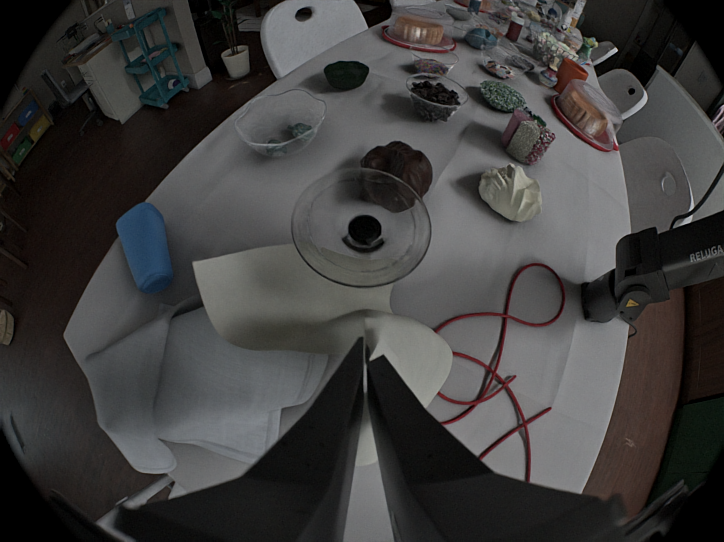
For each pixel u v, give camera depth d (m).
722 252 0.108
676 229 0.171
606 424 0.253
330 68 0.435
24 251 1.030
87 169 1.332
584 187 0.412
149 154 1.363
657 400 0.903
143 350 0.175
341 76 0.423
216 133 0.408
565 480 0.226
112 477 0.655
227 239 0.330
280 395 0.187
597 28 1.831
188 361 0.182
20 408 0.603
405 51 0.554
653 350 1.025
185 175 0.370
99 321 0.271
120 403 0.157
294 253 0.189
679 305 1.151
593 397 0.270
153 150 1.377
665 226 0.390
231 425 0.238
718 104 0.549
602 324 0.310
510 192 0.336
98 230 1.136
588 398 0.269
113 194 1.237
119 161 1.348
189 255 0.319
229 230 0.335
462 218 0.360
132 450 0.159
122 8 0.949
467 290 0.321
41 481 0.443
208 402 0.171
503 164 0.409
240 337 0.144
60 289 0.973
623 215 0.399
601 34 1.863
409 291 0.317
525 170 0.409
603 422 0.254
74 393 0.777
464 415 0.262
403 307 0.309
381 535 0.207
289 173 0.374
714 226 0.120
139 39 0.942
